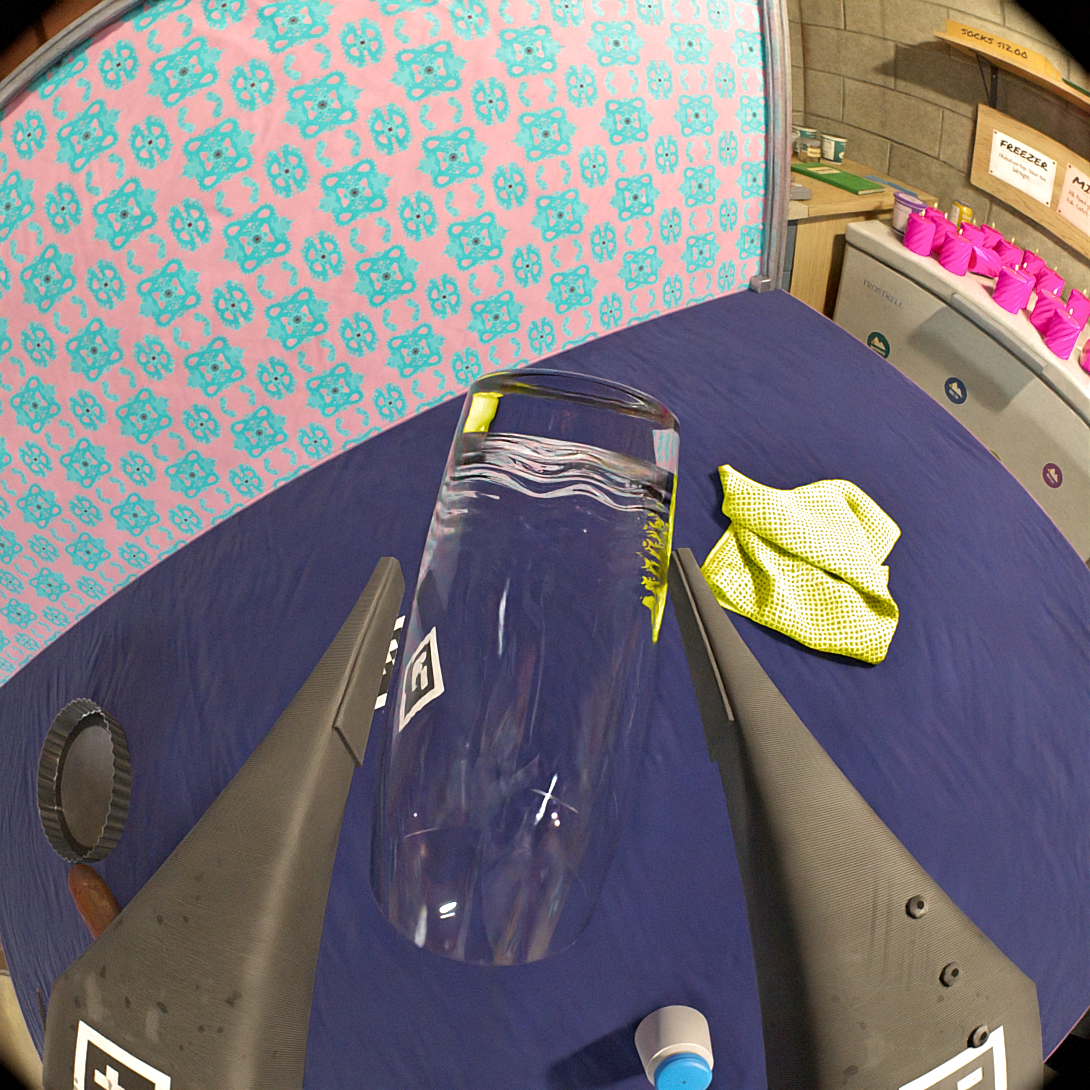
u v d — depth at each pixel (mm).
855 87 878
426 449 679
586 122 473
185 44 202
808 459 564
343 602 565
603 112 467
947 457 528
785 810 57
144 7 129
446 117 414
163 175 313
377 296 562
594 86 432
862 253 908
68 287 330
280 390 593
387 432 716
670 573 111
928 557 463
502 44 355
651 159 543
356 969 340
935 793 334
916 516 493
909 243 782
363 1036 297
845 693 411
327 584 583
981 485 495
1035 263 652
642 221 623
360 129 387
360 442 716
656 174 565
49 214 252
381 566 110
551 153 497
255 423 608
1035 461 708
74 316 359
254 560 629
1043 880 233
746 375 662
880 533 469
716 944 316
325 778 69
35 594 558
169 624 598
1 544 465
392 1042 294
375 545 602
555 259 625
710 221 658
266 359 551
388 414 705
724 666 81
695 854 365
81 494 517
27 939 312
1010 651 379
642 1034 263
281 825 58
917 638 419
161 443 547
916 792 341
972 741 347
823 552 458
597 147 507
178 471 591
